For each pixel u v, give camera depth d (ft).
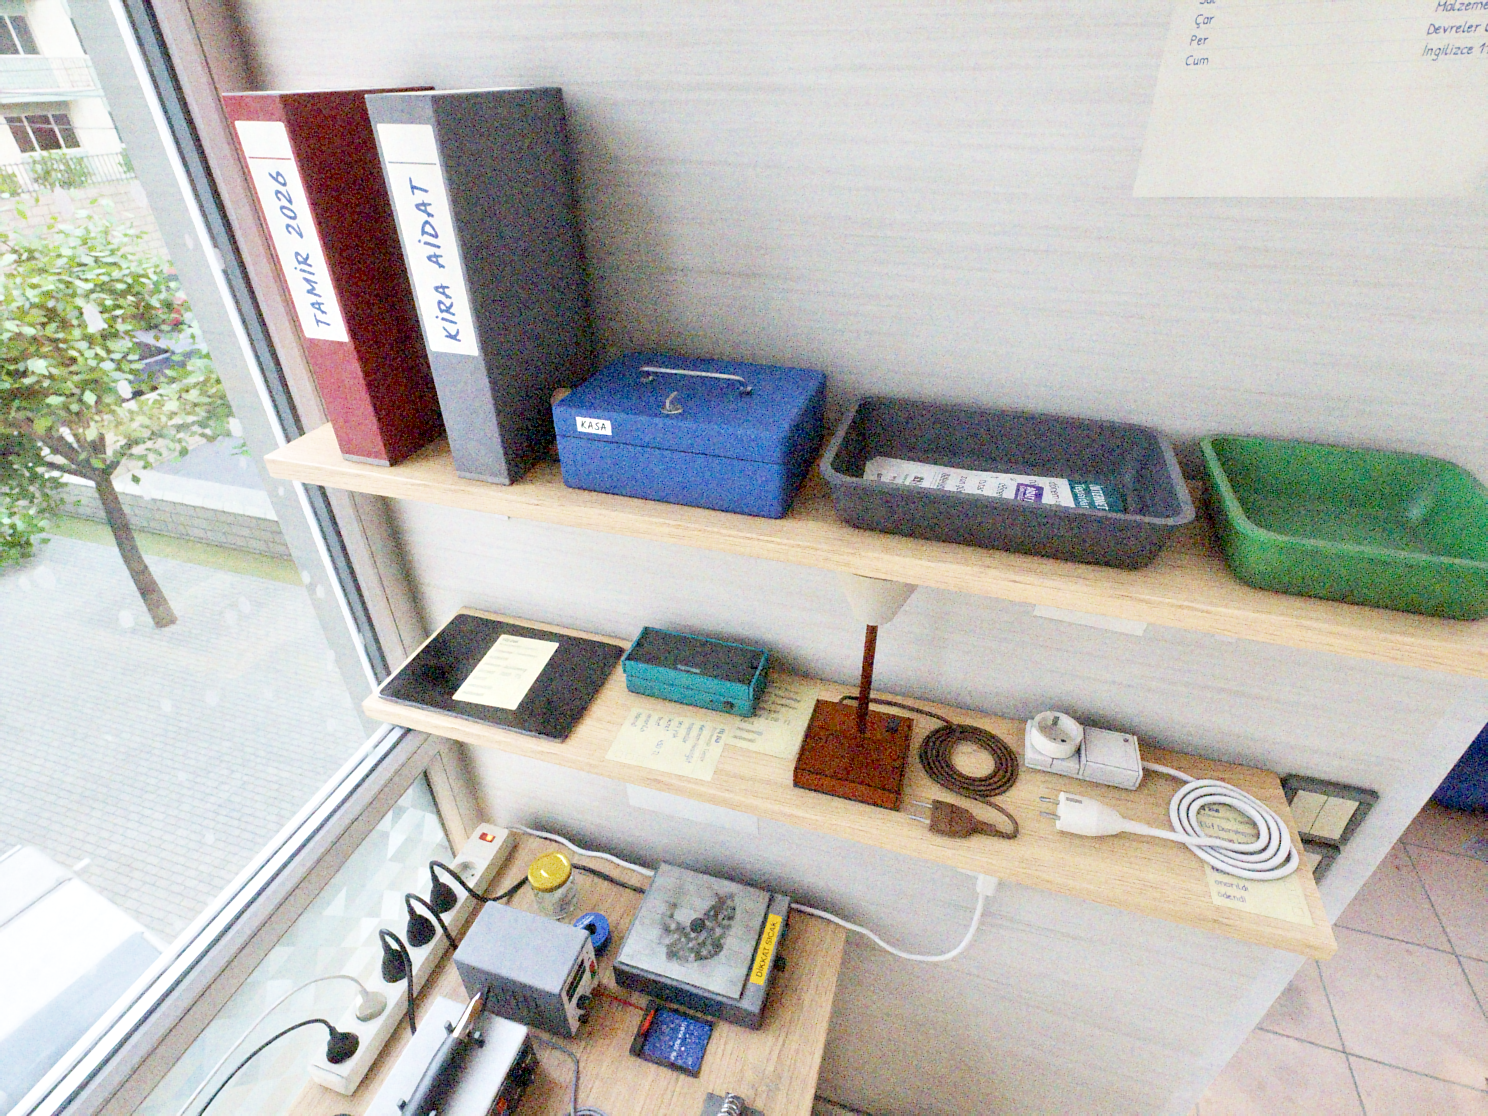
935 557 1.834
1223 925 2.171
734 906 3.564
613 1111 3.045
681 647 2.915
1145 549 1.721
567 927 3.263
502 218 1.912
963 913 3.538
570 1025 3.200
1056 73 1.765
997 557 1.833
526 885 3.879
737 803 2.539
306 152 1.807
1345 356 1.896
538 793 4.069
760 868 3.830
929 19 1.782
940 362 2.203
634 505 2.055
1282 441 1.991
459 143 1.722
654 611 3.085
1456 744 2.361
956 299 2.097
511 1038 2.985
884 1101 4.788
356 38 2.203
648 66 2.014
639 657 2.868
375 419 2.163
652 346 2.450
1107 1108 4.065
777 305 2.256
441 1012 3.068
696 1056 3.199
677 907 3.561
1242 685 2.472
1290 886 2.245
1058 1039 3.856
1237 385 2.004
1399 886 6.524
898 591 2.210
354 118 1.919
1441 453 1.947
